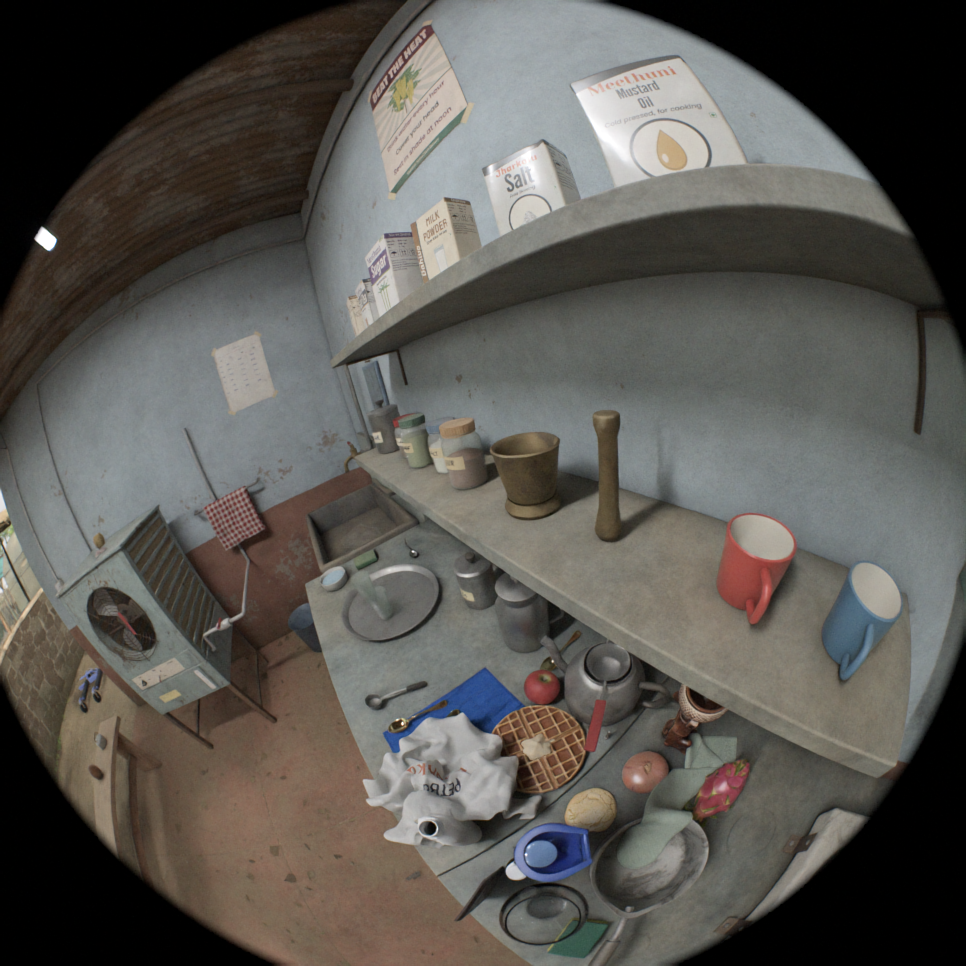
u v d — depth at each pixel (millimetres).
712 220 80
